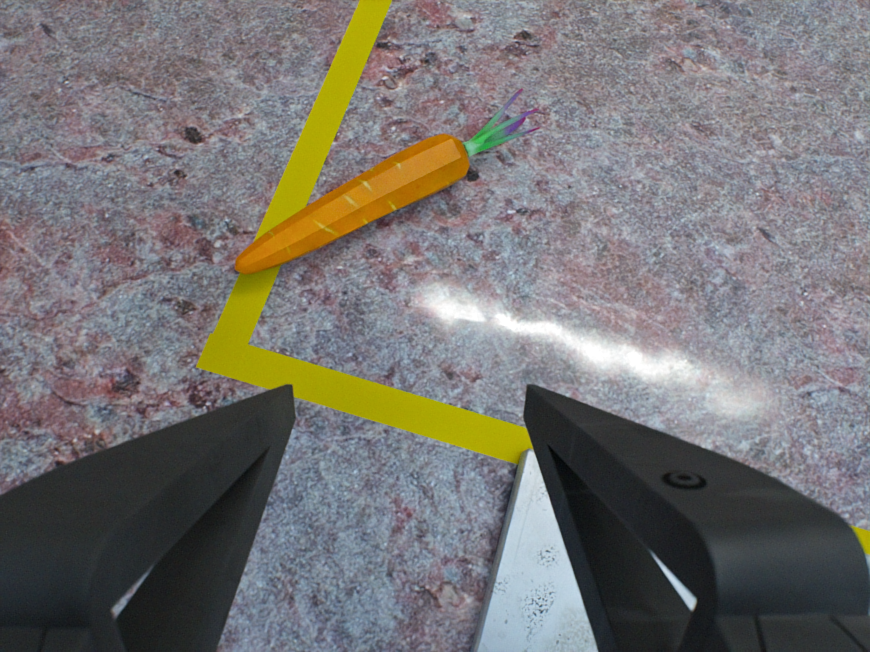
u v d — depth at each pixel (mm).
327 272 330
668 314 335
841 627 70
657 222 351
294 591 283
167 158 344
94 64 359
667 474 88
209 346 314
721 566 70
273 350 315
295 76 365
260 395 130
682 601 105
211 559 107
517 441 309
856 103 385
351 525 293
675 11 397
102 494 79
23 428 297
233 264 328
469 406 313
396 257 335
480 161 356
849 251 353
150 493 80
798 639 68
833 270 349
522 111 367
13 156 338
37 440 295
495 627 272
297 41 372
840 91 387
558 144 362
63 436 297
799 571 70
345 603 283
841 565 71
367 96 364
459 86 370
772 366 330
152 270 324
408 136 357
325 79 365
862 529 307
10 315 312
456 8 387
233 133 351
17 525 70
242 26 373
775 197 361
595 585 106
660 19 394
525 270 337
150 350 312
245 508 116
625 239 347
